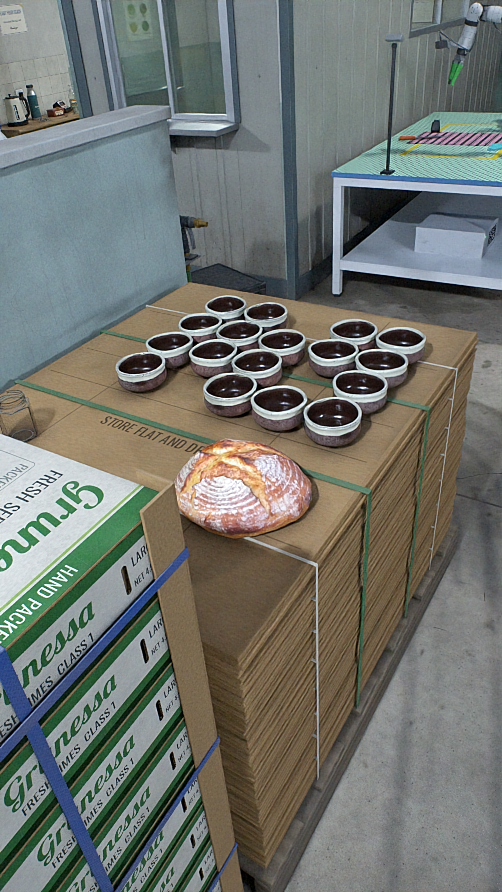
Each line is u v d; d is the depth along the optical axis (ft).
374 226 15.387
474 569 6.816
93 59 12.400
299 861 4.663
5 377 5.559
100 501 2.190
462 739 5.318
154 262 6.837
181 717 2.755
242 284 10.104
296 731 4.008
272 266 12.746
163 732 2.638
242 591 3.343
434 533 6.055
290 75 10.601
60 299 5.860
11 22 18.252
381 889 4.483
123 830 2.556
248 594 3.323
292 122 11.030
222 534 3.636
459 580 6.707
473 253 11.989
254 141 11.551
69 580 1.900
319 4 10.849
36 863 2.105
